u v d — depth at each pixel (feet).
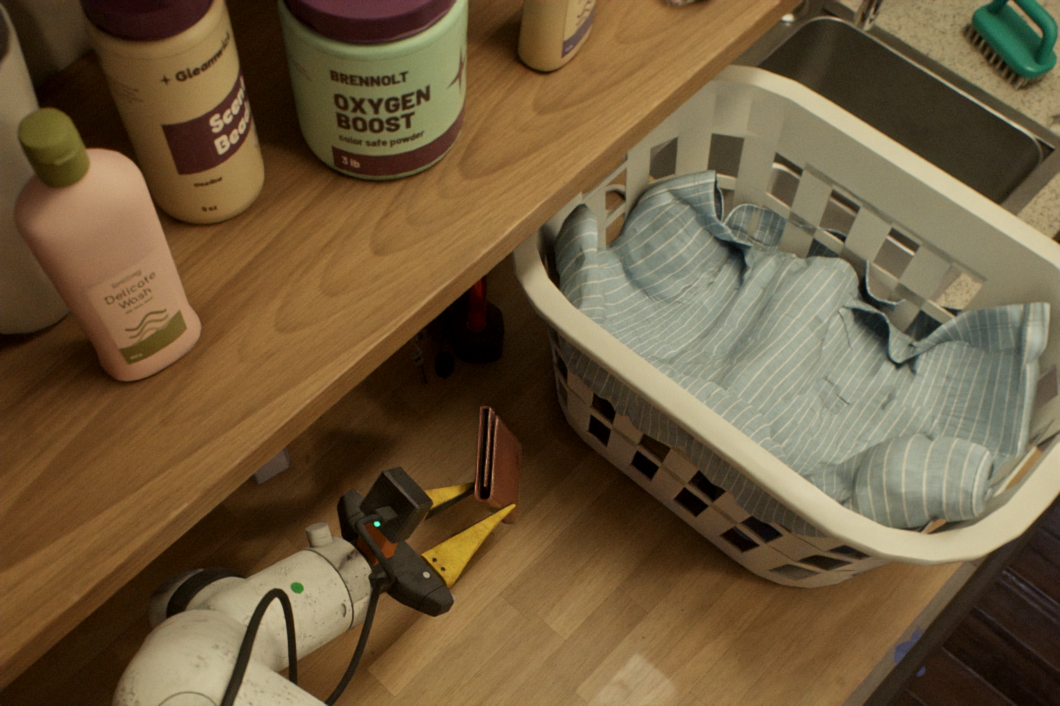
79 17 2.405
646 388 2.631
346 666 3.241
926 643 6.625
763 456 2.553
